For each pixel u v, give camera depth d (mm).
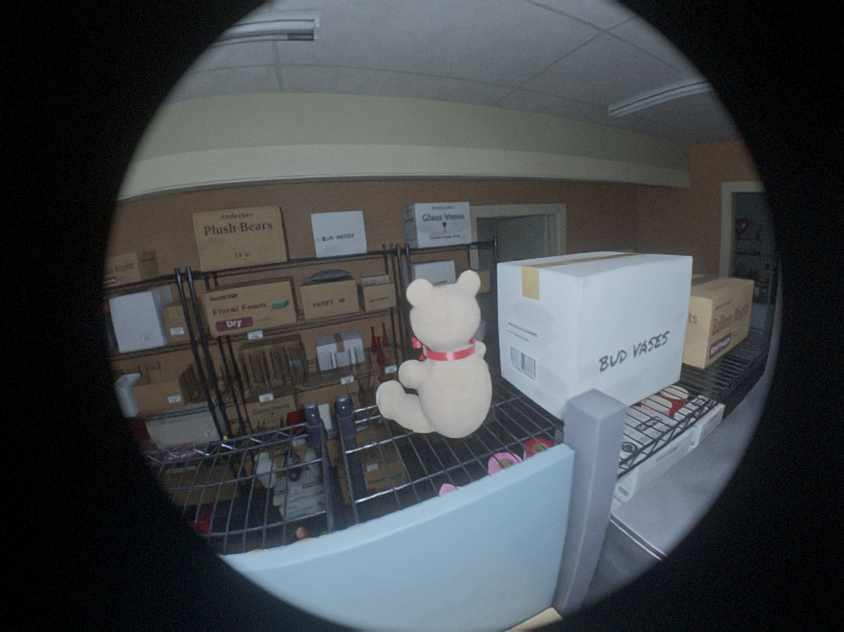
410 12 901
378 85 1416
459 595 214
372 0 817
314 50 1050
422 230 1915
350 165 1522
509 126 1870
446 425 429
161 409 1448
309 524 1925
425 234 1927
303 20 812
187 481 1611
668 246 3132
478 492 204
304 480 2039
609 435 221
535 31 1037
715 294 589
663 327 506
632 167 2369
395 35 1027
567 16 928
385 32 1002
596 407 226
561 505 242
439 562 197
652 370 514
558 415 493
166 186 1198
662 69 1246
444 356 426
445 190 2416
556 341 475
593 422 216
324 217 1711
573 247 3065
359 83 1373
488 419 2399
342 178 1583
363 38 1022
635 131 2315
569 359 453
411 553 186
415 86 1466
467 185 2485
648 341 495
